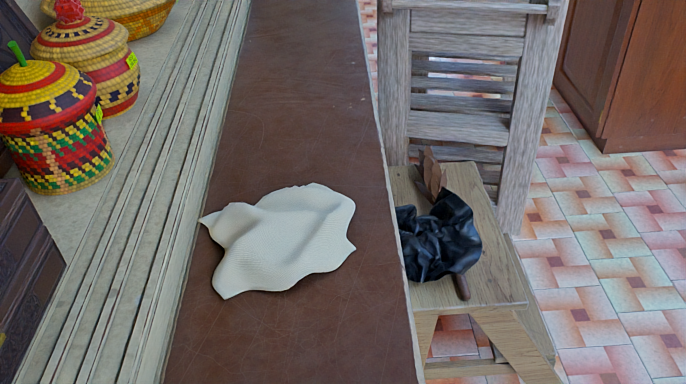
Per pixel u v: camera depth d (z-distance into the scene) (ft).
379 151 2.215
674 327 4.774
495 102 5.413
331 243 1.765
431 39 4.599
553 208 6.032
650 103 6.263
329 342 1.521
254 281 1.671
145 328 1.434
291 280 1.636
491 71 5.912
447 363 3.901
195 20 3.040
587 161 6.655
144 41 2.851
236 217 1.818
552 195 6.202
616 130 6.479
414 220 3.834
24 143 1.742
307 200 1.883
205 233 1.888
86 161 1.863
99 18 2.177
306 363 1.473
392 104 5.067
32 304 1.424
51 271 1.526
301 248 1.700
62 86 1.729
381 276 1.699
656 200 6.052
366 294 1.646
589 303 5.015
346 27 3.192
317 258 1.698
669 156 6.655
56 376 1.341
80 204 1.835
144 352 1.401
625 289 5.119
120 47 2.163
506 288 3.354
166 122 2.260
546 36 4.360
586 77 6.681
